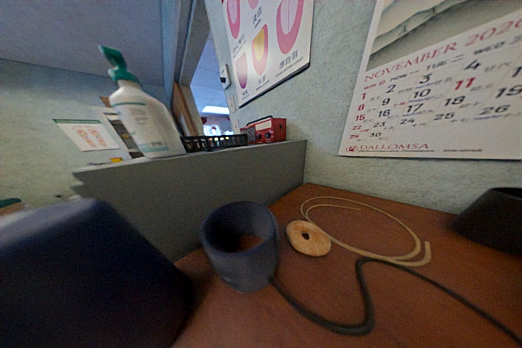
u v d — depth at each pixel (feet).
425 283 0.481
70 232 0.208
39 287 0.177
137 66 4.771
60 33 3.255
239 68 1.784
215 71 6.676
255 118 1.988
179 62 3.299
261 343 0.380
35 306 0.175
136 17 3.071
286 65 1.263
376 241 0.684
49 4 2.642
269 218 0.527
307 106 1.284
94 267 0.230
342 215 0.930
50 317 0.187
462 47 0.589
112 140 5.831
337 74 0.997
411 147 0.841
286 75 1.305
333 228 0.812
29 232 0.181
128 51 4.043
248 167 0.931
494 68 0.557
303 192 1.389
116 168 0.463
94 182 0.437
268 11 1.182
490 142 0.632
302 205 1.108
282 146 1.142
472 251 0.579
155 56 4.374
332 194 1.270
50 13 2.801
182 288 0.460
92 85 5.012
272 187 1.253
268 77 1.481
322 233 0.711
